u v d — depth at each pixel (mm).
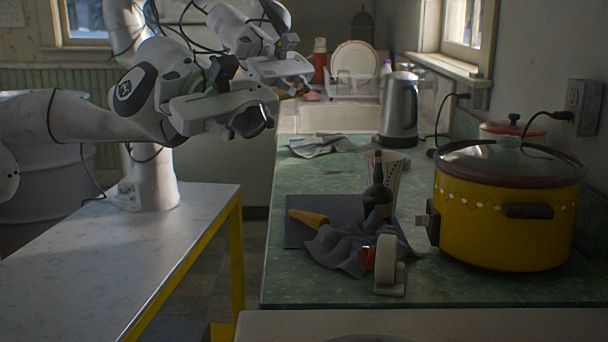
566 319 800
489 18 1545
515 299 843
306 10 3799
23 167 2681
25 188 2714
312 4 3788
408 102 1687
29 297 1137
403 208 1216
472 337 755
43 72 3872
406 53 2476
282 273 921
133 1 1493
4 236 2781
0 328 1031
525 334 763
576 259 977
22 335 1008
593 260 974
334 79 3010
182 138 1075
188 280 2752
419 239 1056
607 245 971
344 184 1377
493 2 1514
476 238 891
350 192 1319
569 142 1136
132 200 1612
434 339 750
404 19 2810
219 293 2629
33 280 1207
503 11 1489
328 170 1492
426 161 1581
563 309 826
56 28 3796
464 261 917
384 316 805
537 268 883
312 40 3859
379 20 3625
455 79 1879
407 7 2736
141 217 1561
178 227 1492
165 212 1599
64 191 2820
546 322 792
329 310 820
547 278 908
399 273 860
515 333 765
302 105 2433
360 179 1417
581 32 1089
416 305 835
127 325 1038
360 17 2992
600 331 772
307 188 1346
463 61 2079
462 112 1793
